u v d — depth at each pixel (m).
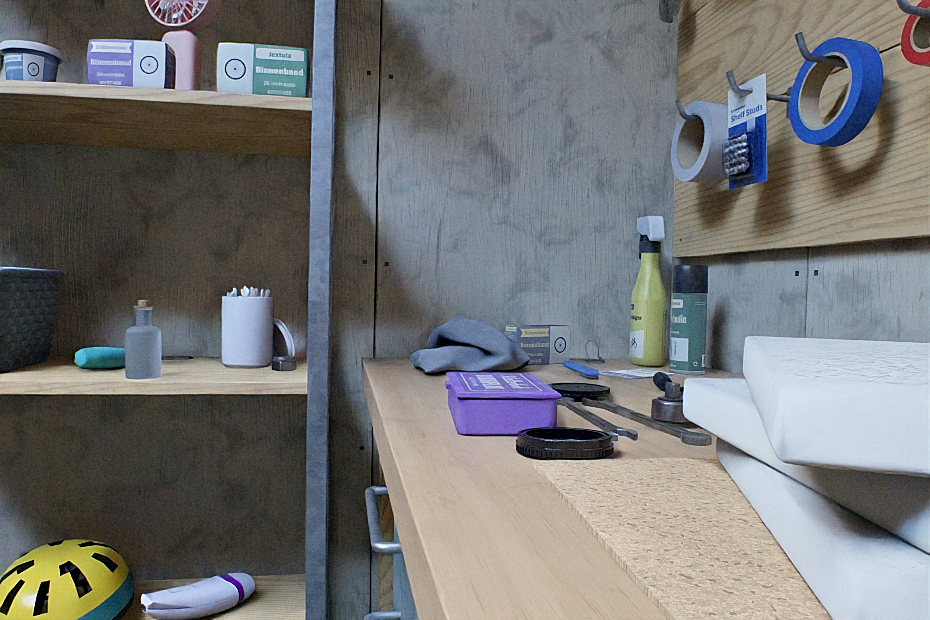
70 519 1.013
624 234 1.171
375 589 1.109
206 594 0.909
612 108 1.158
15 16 0.970
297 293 1.067
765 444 0.313
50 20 0.980
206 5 0.834
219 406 1.050
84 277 1.004
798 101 0.738
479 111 1.112
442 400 0.681
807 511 0.250
